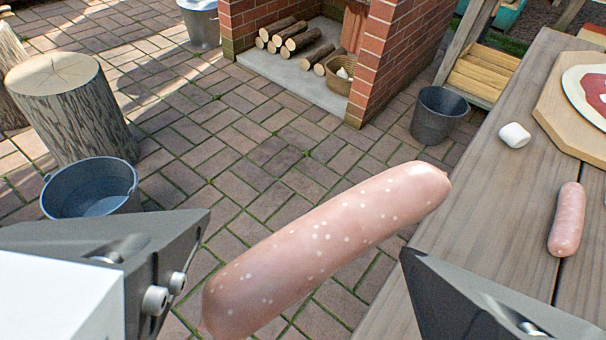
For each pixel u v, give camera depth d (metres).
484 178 0.381
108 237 0.072
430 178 0.120
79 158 1.260
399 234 1.346
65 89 1.081
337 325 1.081
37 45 2.036
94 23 2.289
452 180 0.374
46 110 1.082
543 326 0.071
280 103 1.874
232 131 1.671
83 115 1.154
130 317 0.061
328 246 0.107
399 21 1.390
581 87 0.500
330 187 1.479
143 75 1.926
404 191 0.117
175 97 1.816
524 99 0.507
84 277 0.051
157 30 2.306
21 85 1.073
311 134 1.714
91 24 2.275
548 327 0.071
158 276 0.073
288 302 0.105
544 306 0.085
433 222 0.331
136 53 2.079
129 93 1.801
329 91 1.921
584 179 0.396
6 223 1.215
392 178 0.120
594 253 0.324
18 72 1.118
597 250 0.327
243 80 1.990
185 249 0.093
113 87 1.822
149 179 1.413
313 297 1.139
